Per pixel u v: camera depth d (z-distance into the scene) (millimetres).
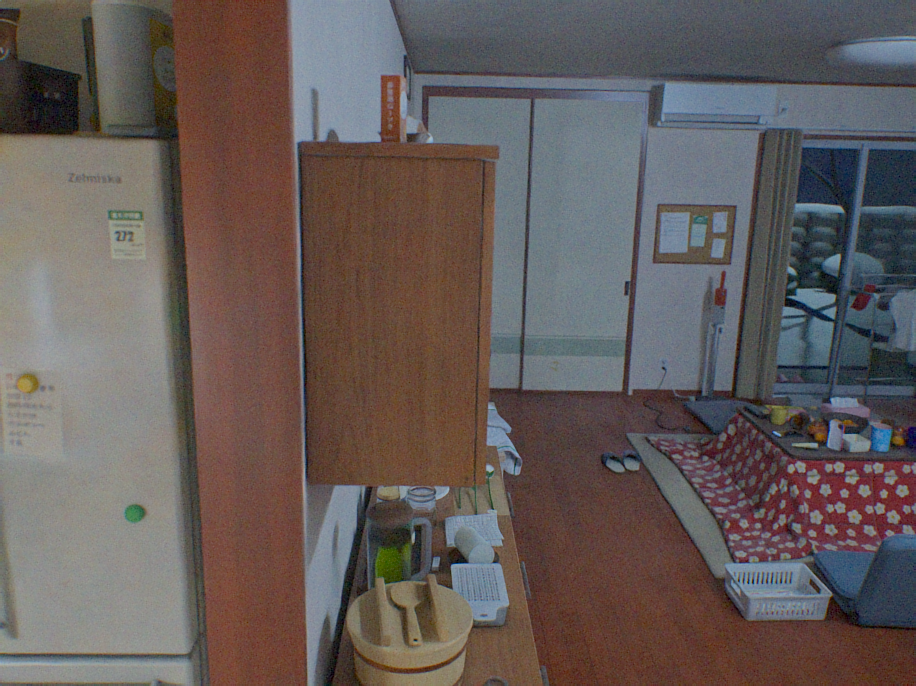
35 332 1172
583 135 5744
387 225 1149
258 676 1191
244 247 1042
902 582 2996
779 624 3165
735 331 6104
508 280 6014
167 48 1428
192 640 1314
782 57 4457
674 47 4166
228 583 1154
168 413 1207
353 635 1381
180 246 1221
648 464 4764
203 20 976
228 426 1098
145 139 1119
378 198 1139
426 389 1208
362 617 1429
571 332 6084
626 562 3622
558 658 2916
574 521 4019
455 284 1171
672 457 4837
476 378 1207
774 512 3942
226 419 1096
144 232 1142
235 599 1160
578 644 3003
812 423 4203
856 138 5774
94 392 1196
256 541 1140
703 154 5787
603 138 5752
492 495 2262
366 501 2344
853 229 6019
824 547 3748
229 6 973
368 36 2157
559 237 5912
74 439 1212
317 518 1371
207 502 1124
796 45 3992
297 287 1072
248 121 1005
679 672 2853
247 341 1071
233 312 1061
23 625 1284
